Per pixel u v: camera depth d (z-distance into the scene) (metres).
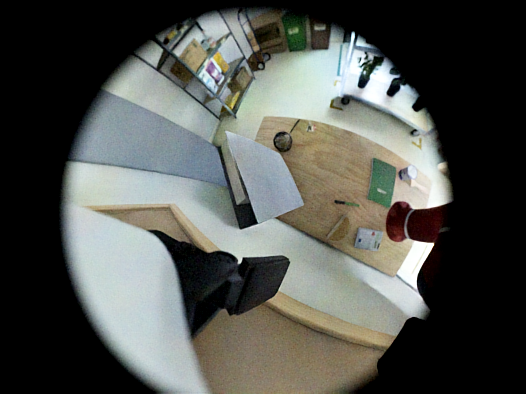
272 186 0.276
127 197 0.132
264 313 0.068
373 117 0.505
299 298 0.104
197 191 0.475
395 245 0.217
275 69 0.943
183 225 0.137
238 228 0.256
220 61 0.615
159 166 0.553
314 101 0.830
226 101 1.266
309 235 0.468
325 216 0.395
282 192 0.305
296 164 0.435
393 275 0.207
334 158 0.349
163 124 0.424
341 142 0.320
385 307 0.074
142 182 0.257
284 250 0.229
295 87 0.892
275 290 0.055
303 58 0.664
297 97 0.919
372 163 0.258
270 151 0.370
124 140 0.250
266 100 1.132
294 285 0.127
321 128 0.352
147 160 0.449
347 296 0.113
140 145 0.358
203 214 0.249
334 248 0.400
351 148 0.302
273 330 0.054
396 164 0.192
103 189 0.091
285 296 0.086
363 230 0.300
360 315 0.072
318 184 0.399
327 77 0.629
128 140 0.273
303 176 0.427
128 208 0.092
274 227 0.382
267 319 0.063
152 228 0.100
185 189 0.420
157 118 0.364
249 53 0.873
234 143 0.231
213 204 0.369
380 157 0.234
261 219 0.204
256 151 0.291
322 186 0.391
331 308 0.090
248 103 1.280
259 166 0.269
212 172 1.096
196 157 0.827
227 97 1.251
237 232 0.233
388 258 0.234
